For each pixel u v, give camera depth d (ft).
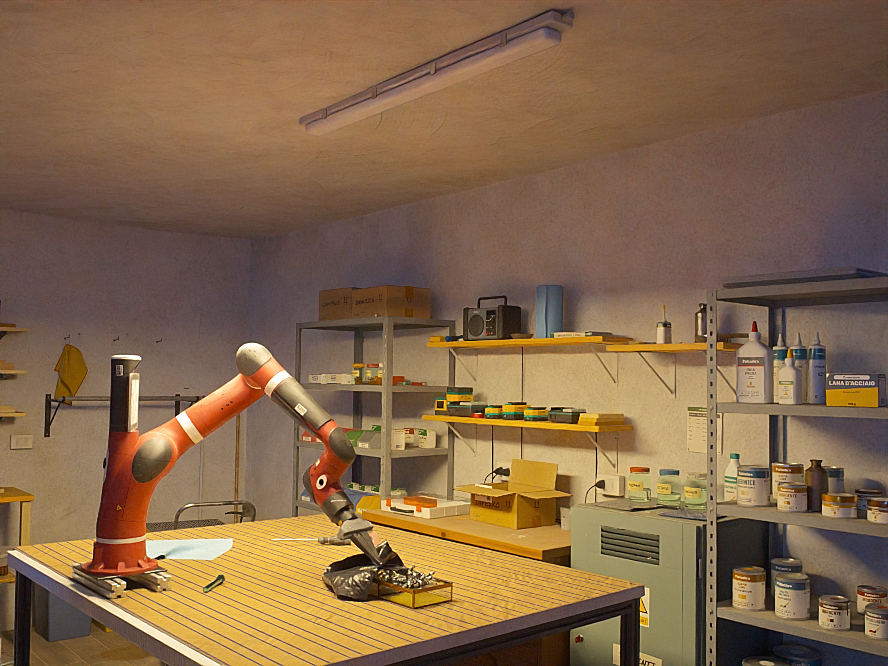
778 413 8.382
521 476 12.420
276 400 8.378
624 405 11.559
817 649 9.380
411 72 8.701
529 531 11.278
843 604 7.954
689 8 7.235
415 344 15.071
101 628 16.456
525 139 11.255
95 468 17.471
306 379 17.786
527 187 13.121
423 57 8.389
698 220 10.810
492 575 8.665
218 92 9.532
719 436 10.415
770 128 10.090
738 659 9.367
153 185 14.104
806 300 9.607
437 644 6.561
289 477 18.128
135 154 12.233
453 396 13.167
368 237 16.306
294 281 18.322
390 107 9.275
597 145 11.592
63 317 17.157
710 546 8.880
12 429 16.474
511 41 7.636
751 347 8.885
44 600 15.779
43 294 16.923
